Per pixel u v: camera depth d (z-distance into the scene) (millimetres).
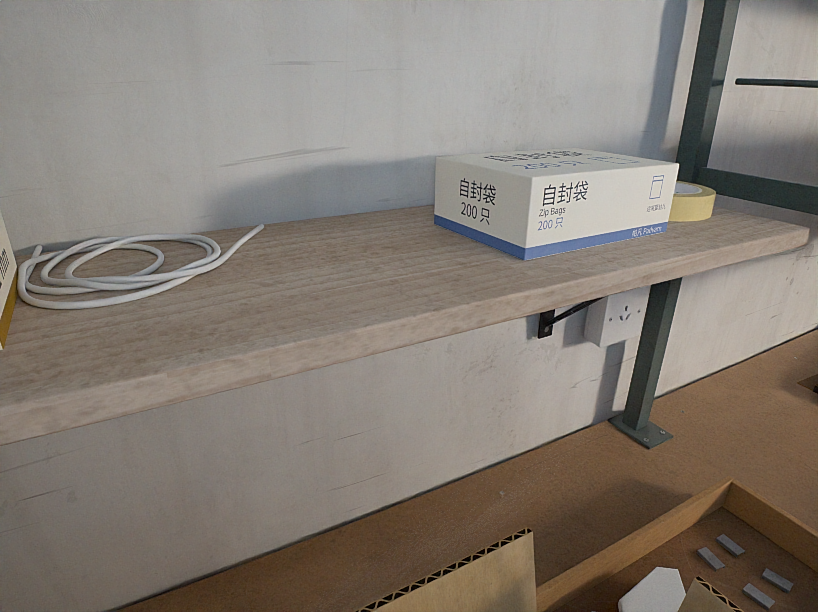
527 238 363
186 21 385
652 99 656
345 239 417
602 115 624
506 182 369
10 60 341
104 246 377
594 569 545
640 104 649
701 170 657
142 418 482
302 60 436
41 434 208
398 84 486
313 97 452
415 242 411
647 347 775
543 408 780
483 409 714
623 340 818
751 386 955
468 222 418
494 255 381
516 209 365
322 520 643
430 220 477
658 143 692
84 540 497
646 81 639
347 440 615
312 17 427
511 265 361
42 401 204
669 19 621
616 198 398
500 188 376
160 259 355
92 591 522
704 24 603
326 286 321
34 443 441
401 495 697
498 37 518
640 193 411
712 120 638
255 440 553
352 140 484
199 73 402
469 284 326
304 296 306
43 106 360
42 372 223
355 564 596
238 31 404
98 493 487
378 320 276
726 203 824
